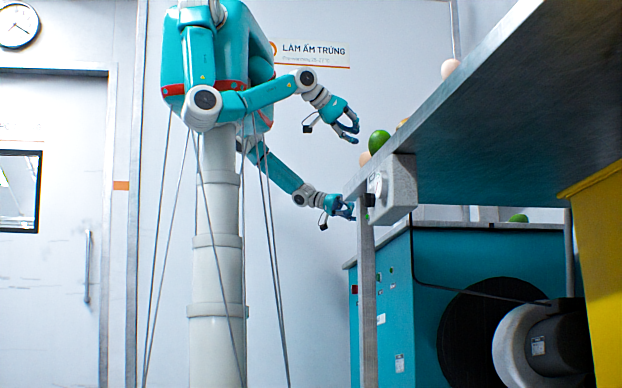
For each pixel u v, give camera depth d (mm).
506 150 2085
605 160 2179
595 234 1734
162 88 2493
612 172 1651
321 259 3609
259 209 3605
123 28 5325
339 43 3850
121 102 5215
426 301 2725
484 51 1548
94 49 5257
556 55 1525
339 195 3183
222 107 2285
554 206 2666
